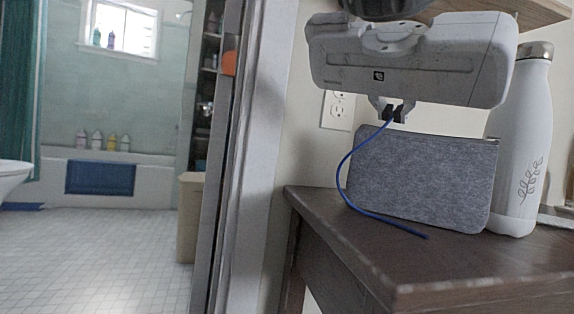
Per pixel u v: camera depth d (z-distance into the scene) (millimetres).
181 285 1264
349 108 470
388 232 270
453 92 228
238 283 428
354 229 265
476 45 184
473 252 246
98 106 2651
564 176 708
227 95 538
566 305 270
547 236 338
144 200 2197
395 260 205
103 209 2074
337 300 282
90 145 2663
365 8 192
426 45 202
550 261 249
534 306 252
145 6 2687
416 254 223
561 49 650
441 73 222
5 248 1372
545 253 270
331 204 352
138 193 2177
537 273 218
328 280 306
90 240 1570
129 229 1786
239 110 464
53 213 1876
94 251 1457
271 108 416
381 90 271
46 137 2540
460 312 218
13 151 1829
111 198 2117
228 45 527
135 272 1317
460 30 196
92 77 2610
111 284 1203
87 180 2043
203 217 547
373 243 234
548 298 258
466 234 299
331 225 268
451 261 218
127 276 1277
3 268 1213
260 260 436
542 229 372
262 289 456
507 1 398
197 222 1443
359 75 273
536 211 305
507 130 310
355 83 284
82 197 2052
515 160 303
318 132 460
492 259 235
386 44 230
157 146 2862
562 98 671
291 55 431
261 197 426
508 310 239
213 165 543
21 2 1794
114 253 1464
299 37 432
